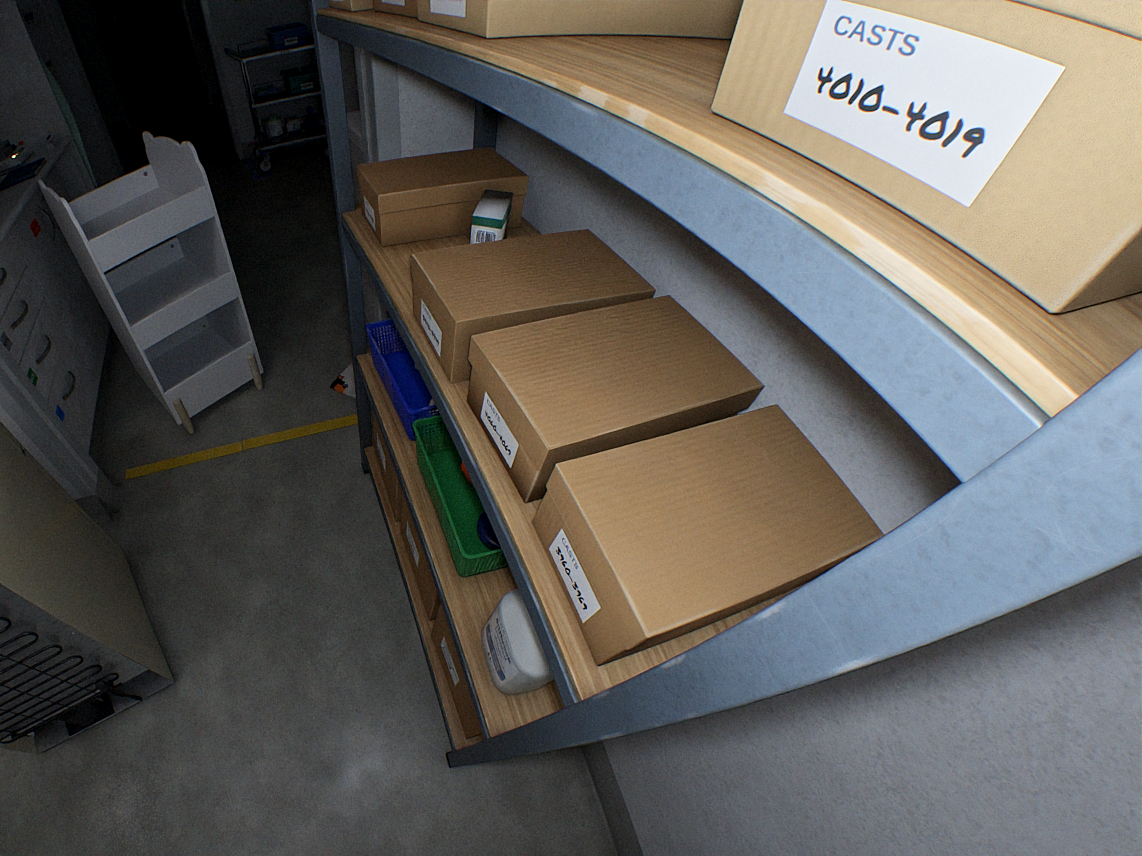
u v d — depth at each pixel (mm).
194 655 1322
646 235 517
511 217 732
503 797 979
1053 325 59
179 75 6638
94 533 1323
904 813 264
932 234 85
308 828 1015
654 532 312
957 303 70
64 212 1145
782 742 422
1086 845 121
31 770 1177
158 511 1641
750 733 476
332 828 1007
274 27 2714
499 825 944
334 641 1284
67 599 889
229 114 3321
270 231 2715
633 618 286
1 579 677
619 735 276
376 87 735
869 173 97
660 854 686
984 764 200
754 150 123
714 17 243
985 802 195
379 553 1415
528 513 444
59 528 1059
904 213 91
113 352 2251
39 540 907
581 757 991
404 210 711
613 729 283
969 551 74
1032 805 161
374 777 1062
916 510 261
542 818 932
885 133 87
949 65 63
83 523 1269
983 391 67
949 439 77
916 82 73
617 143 171
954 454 76
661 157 151
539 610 396
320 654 1269
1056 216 53
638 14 248
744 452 332
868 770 307
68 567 987
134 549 1566
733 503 310
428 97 758
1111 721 121
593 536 324
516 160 753
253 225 2805
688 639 344
